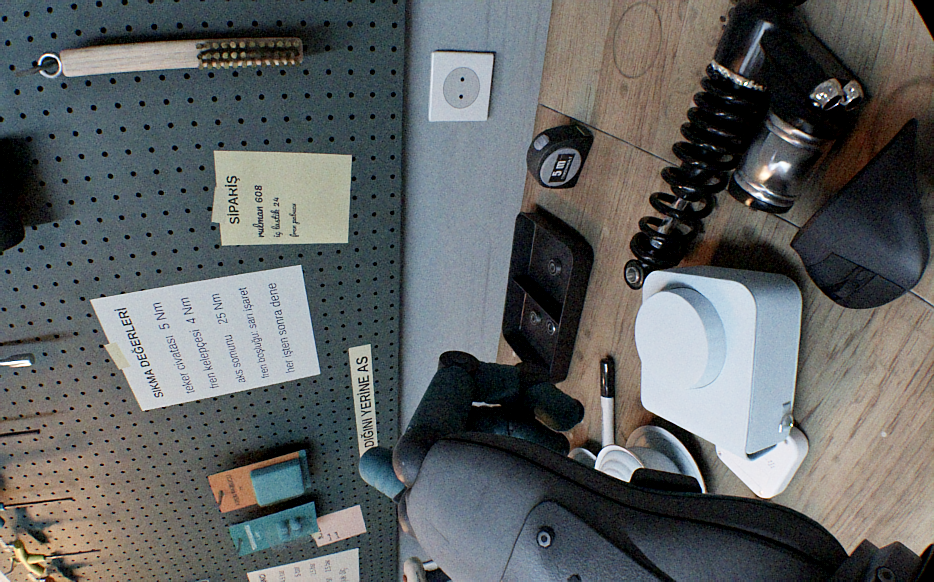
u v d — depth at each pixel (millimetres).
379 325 737
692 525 77
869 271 256
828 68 261
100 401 639
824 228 257
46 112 440
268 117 526
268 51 456
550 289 677
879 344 283
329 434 829
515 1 568
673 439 460
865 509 296
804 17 296
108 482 720
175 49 426
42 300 537
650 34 438
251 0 457
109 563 822
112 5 414
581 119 563
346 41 511
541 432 147
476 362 153
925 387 254
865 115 271
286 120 534
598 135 538
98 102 455
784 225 342
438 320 805
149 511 784
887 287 255
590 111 545
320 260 644
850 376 305
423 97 597
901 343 269
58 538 747
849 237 252
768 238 357
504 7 568
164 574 891
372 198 621
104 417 655
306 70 513
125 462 711
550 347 698
